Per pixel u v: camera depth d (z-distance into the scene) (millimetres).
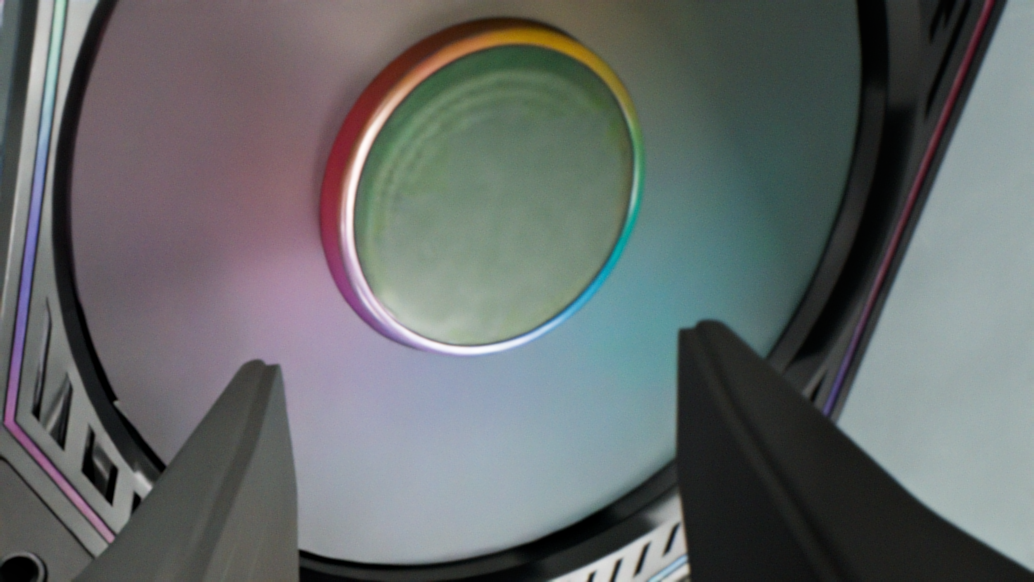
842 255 165
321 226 152
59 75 132
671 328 167
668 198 159
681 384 88
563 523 176
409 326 155
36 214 137
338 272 153
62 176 138
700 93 154
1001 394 207
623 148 150
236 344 155
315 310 156
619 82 147
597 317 164
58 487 153
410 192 147
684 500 89
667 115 154
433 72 142
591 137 149
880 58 154
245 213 149
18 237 138
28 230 138
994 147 187
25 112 132
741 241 164
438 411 165
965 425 209
